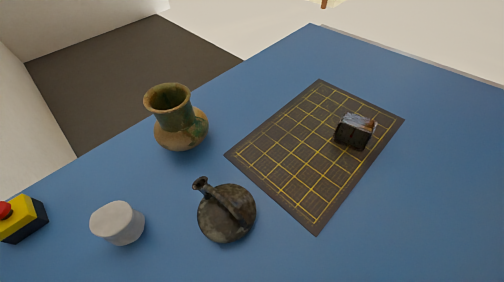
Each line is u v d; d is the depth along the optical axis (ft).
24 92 5.699
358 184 1.634
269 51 2.862
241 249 1.391
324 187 1.621
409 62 2.573
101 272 1.344
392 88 2.297
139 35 9.796
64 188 1.722
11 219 1.398
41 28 8.481
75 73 8.101
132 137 2.026
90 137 6.064
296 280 1.274
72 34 9.241
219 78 2.540
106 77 7.851
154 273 1.328
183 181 1.714
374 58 2.656
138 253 1.402
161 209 1.579
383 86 2.323
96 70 8.165
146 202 1.618
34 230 1.505
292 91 2.337
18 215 1.413
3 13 7.612
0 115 3.477
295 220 1.489
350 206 1.533
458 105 2.100
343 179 1.655
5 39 7.974
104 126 6.309
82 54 8.957
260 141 1.919
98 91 7.356
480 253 1.319
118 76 7.857
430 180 1.629
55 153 4.421
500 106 2.068
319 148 1.844
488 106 2.075
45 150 4.069
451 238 1.377
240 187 1.553
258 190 1.639
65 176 1.791
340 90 2.299
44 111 6.086
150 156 1.881
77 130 6.256
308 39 3.013
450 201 1.524
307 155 1.805
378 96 2.229
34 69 8.398
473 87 2.251
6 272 1.367
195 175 1.744
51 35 8.793
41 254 1.424
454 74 2.397
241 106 2.225
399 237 1.394
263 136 1.953
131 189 1.691
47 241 1.474
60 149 4.889
